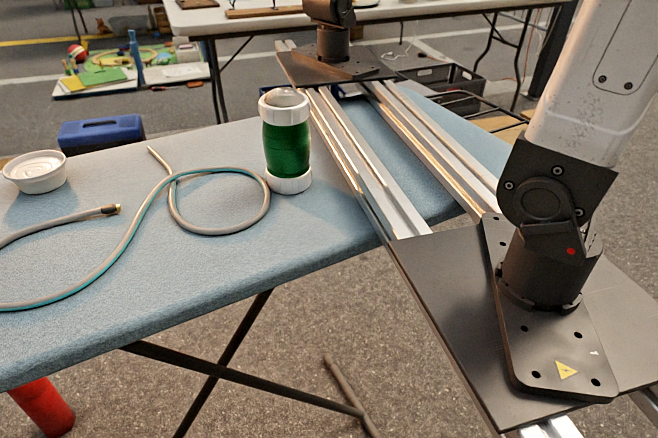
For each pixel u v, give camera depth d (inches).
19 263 18.15
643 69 8.96
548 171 10.86
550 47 110.30
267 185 22.43
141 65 143.45
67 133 85.55
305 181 22.23
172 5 79.70
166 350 26.24
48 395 42.69
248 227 20.14
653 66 8.85
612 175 10.07
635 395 13.28
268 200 21.37
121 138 87.94
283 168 21.25
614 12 8.75
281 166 21.17
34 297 16.68
